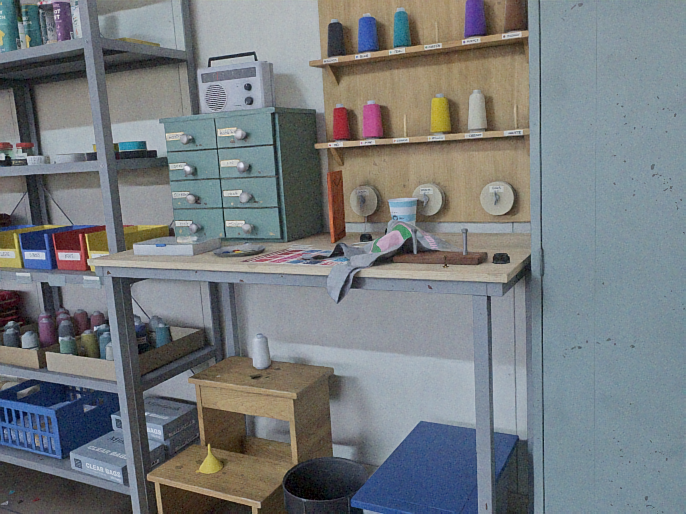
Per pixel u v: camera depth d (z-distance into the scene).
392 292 2.071
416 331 2.055
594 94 1.267
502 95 1.788
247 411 2.010
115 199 1.946
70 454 2.272
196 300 2.468
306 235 2.022
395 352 2.104
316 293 2.207
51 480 2.414
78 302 2.787
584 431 1.393
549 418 1.425
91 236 2.118
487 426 1.363
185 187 2.049
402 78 1.914
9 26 2.111
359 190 2.004
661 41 1.199
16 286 2.967
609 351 1.340
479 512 1.407
